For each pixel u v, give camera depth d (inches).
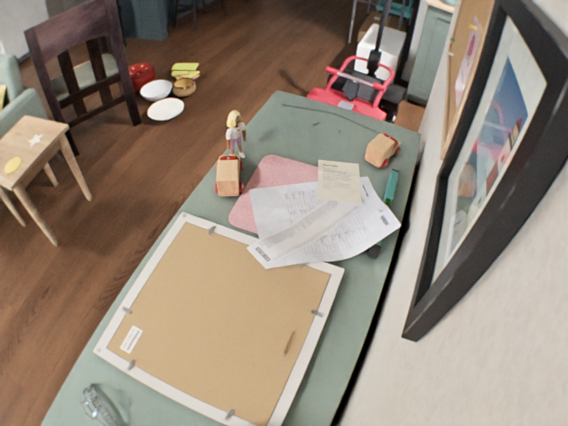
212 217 29.55
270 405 19.90
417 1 172.16
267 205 30.26
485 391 5.58
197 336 22.57
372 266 27.05
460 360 7.71
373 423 12.90
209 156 79.18
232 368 21.34
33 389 45.01
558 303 4.31
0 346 48.66
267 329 23.08
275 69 103.85
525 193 5.81
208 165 77.43
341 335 23.67
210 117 88.06
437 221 14.86
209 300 24.23
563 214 5.01
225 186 29.36
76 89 68.35
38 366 47.86
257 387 20.62
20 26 108.74
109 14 59.92
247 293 24.66
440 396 7.80
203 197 30.83
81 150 80.98
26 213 68.32
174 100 89.50
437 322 11.22
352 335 23.66
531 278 5.67
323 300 24.46
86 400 19.60
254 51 111.78
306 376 21.86
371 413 14.18
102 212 69.01
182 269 25.63
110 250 63.54
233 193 30.12
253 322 23.36
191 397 19.97
